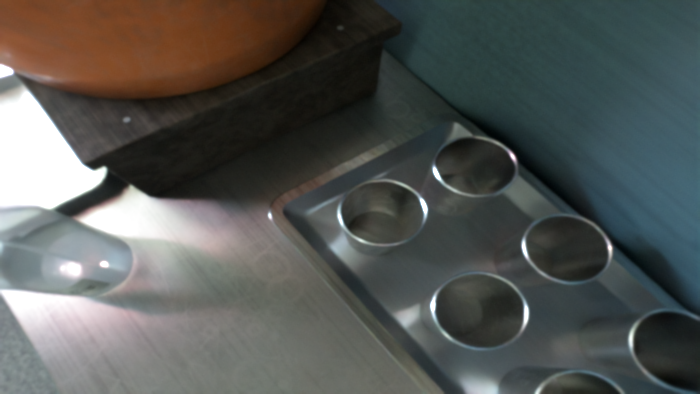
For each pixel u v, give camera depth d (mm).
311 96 459
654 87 306
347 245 454
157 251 449
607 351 366
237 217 466
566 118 398
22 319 419
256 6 285
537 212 465
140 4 242
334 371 410
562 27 332
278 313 429
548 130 429
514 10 357
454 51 459
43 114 504
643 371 326
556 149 439
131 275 439
